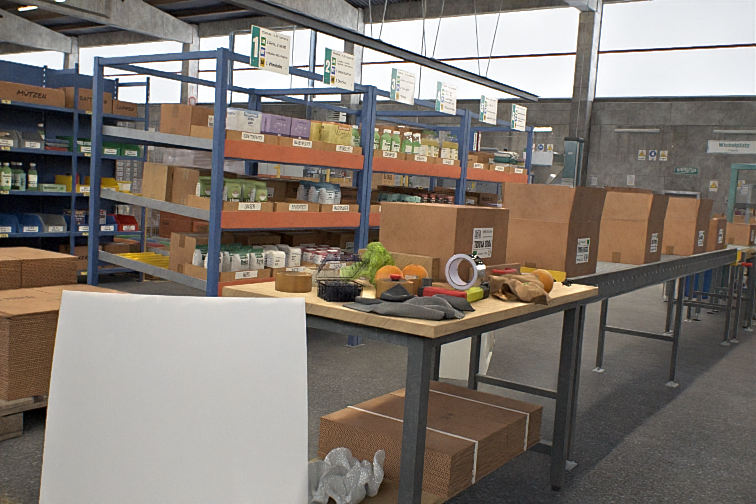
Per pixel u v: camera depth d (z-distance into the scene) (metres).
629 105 21.402
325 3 24.890
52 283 3.744
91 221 4.484
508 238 3.164
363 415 2.508
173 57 4.023
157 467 1.136
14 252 3.848
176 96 32.598
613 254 4.112
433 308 1.857
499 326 2.181
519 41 23.405
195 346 1.152
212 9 29.251
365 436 2.361
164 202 4.167
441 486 2.207
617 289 3.433
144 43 33.688
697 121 20.380
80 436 1.105
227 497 1.163
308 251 4.716
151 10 29.485
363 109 4.896
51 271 3.737
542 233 3.076
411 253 2.500
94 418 1.108
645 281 3.824
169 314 1.153
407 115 6.298
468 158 6.707
